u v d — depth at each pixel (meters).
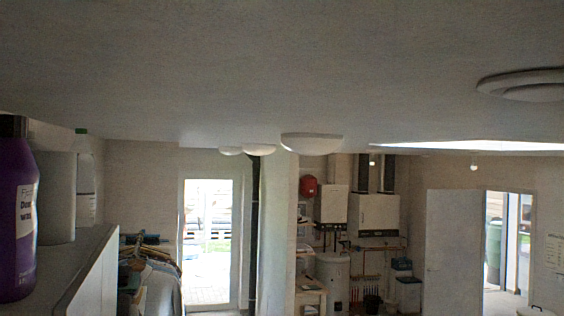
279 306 5.088
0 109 1.250
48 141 1.812
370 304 6.748
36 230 0.707
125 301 1.676
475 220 5.685
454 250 5.602
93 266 0.882
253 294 6.143
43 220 1.041
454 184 6.269
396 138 2.154
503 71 0.535
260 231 6.163
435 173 6.711
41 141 1.708
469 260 5.666
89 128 2.104
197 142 3.818
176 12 0.351
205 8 0.340
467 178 6.006
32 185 0.678
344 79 0.621
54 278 0.780
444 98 0.773
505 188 5.321
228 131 1.997
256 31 0.397
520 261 7.941
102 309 1.046
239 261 6.836
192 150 6.437
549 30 0.368
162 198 3.764
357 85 0.667
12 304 0.642
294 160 4.880
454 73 0.556
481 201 5.707
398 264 7.085
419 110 0.963
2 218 0.637
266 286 5.727
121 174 3.671
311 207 6.953
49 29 0.412
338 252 6.846
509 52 0.444
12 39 0.453
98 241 1.116
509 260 8.193
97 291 0.951
